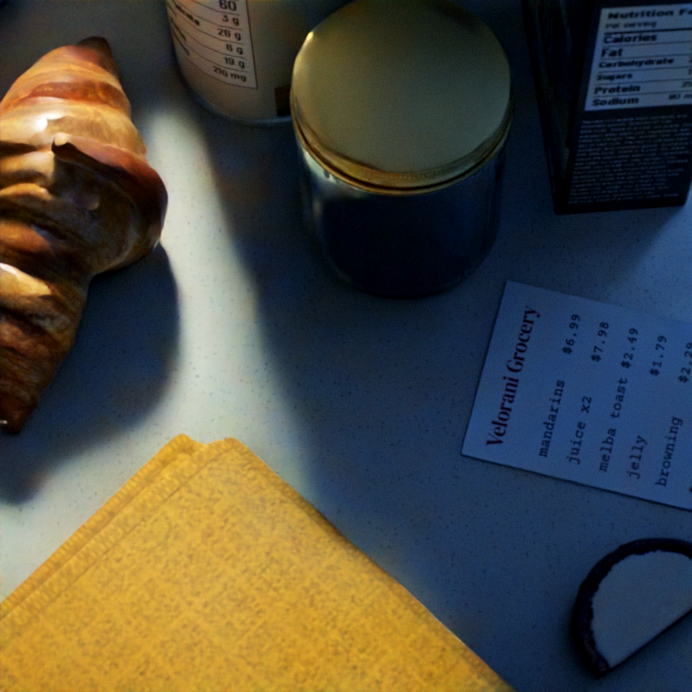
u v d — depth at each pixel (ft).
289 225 2.055
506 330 1.983
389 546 1.878
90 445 1.939
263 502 1.862
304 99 1.767
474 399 1.951
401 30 1.802
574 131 1.876
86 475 1.924
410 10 1.813
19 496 1.915
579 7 1.724
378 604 1.803
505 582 1.856
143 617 1.798
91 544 1.839
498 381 1.956
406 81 1.773
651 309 1.994
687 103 1.838
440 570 1.864
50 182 1.894
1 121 1.935
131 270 2.035
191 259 2.039
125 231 1.958
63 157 1.886
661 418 1.931
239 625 1.790
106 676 1.770
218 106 2.110
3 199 1.909
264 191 2.076
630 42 1.725
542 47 2.025
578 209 2.037
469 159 1.744
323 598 1.803
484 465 1.916
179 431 1.944
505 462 1.913
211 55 2.006
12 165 1.905
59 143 1.878
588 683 1.805
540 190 2.067
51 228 1.907
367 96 1.766
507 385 1.954
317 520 1.860
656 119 1.864
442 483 1.908
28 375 1.902
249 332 1.995
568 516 1.887
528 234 2.041
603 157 1.931
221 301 2.013
